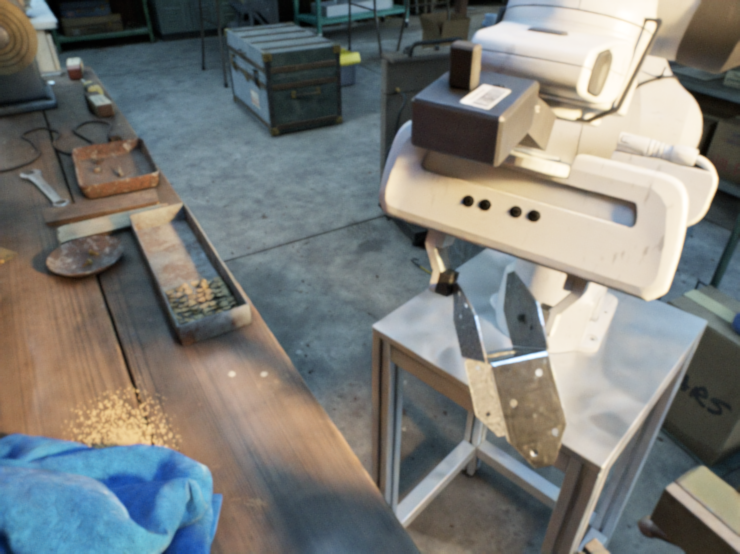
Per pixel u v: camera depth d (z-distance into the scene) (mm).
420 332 882
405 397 1743
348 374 1827
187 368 605
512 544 1351
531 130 286
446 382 825
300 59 3431
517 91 235
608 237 335
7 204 922
